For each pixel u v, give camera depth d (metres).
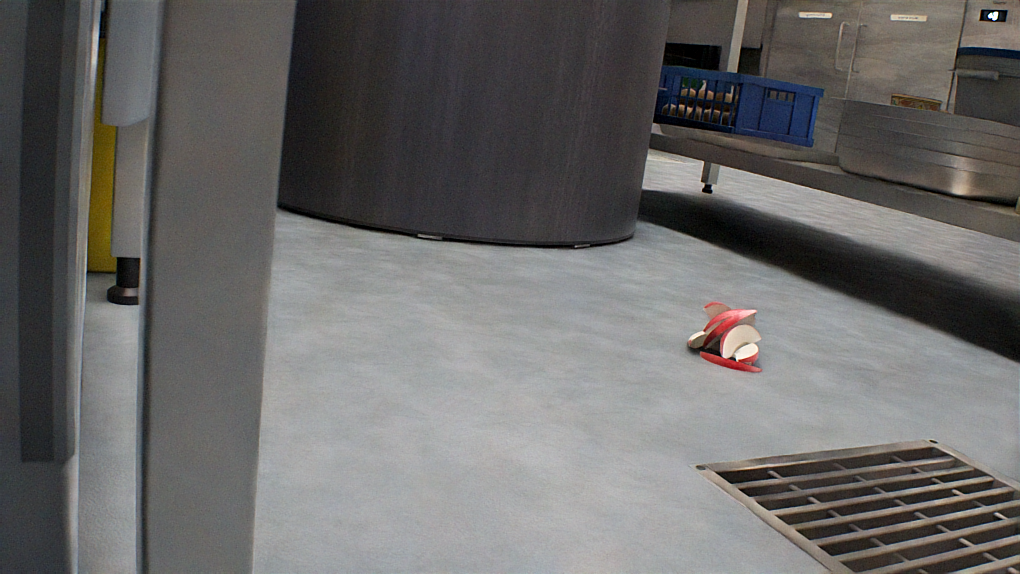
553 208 1.493
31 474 0.313
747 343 1.009
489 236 1.461
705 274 1.478
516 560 0.521
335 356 0.833
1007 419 0.906
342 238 1.366
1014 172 1.302
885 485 0.705
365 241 1.367
